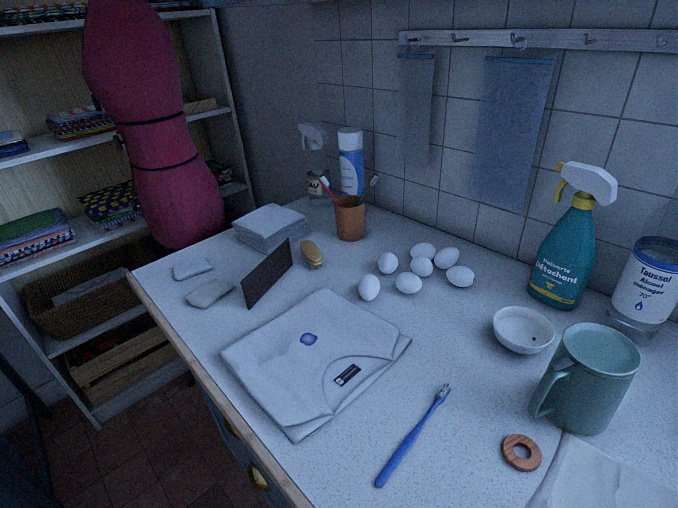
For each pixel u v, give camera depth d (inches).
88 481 52.13
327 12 35.54
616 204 24.26
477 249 33.56
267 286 30.14
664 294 20.49
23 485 39.13
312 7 36.67
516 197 28.29
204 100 51.66
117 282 52.67
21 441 57.91
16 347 56.88
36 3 43.25
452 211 34.78
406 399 21.16
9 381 57.88
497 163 29.40
